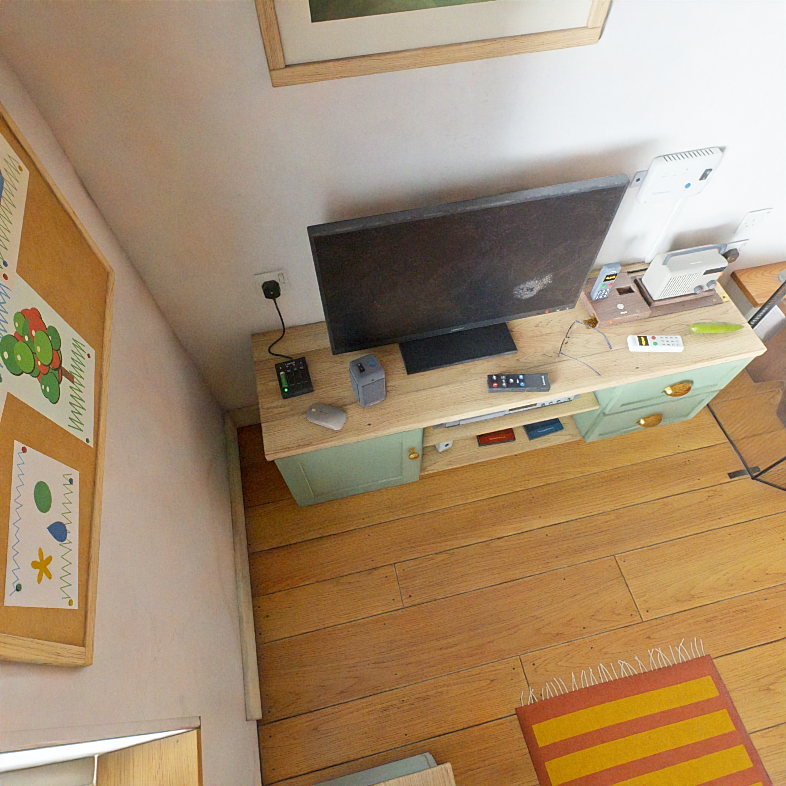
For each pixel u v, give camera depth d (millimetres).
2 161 756
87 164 1039
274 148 1102
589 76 1129
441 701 1536
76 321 883
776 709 1520
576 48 1070
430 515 1823
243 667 1483
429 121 1132
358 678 1568
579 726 1496
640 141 1309
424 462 1819
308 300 1520
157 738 1046
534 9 974
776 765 1452
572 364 1518
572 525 1801
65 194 976
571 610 1661
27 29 835
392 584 1706
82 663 693
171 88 958
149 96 960
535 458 1930
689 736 1483
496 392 1466
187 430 1428
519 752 1471
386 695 1545
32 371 723
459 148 1206
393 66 990
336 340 1413
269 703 1536
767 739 1483
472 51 1001
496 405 1449
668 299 1607
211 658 1244
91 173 1056
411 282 1285
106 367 952
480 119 1156
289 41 924
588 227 1265
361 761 1463
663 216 1568
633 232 1599
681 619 1645
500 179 1309
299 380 1477
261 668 1583
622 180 1170
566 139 1253
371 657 1596
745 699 1533
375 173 1211
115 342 1067
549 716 1509
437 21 953
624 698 1532
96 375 916
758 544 1763
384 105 1078
